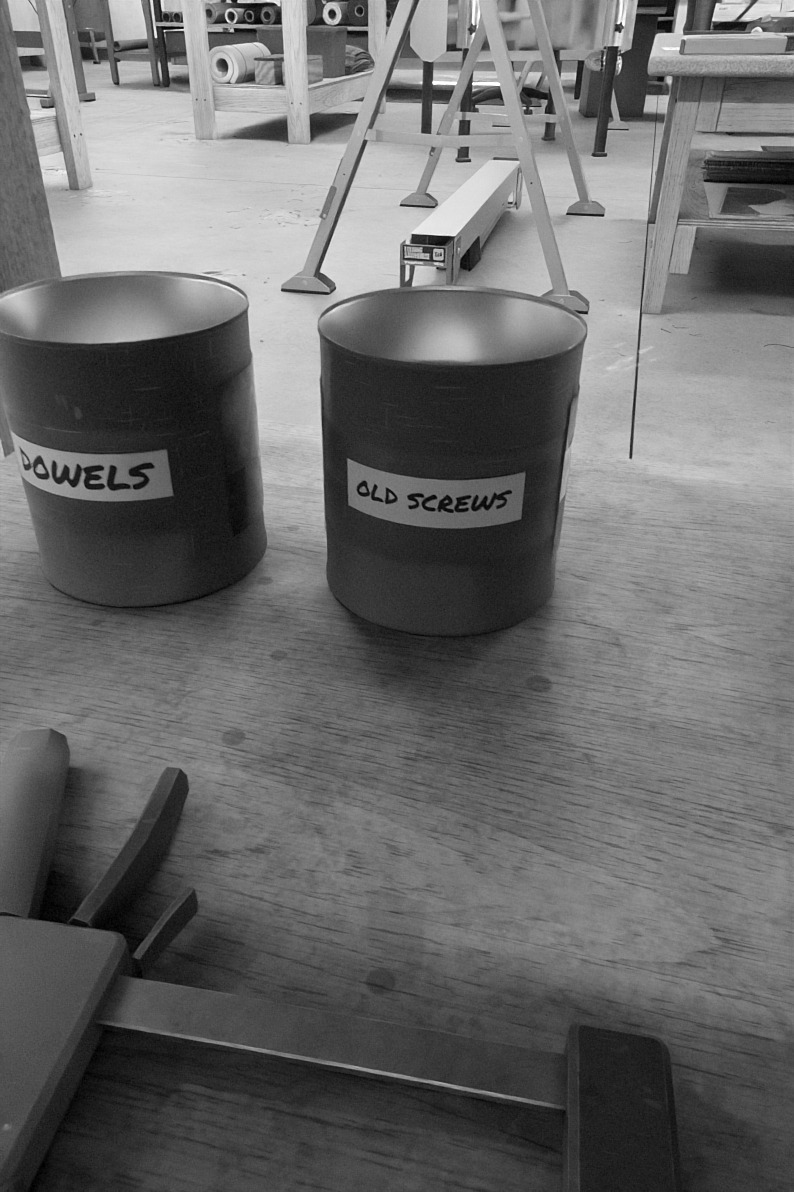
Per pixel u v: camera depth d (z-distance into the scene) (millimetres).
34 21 8015
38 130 2809
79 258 2222
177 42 6213
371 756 461
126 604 571
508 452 489
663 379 1537
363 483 511
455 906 385
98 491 528
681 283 2059
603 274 2128
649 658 532
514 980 357
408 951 367
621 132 4370
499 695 503
